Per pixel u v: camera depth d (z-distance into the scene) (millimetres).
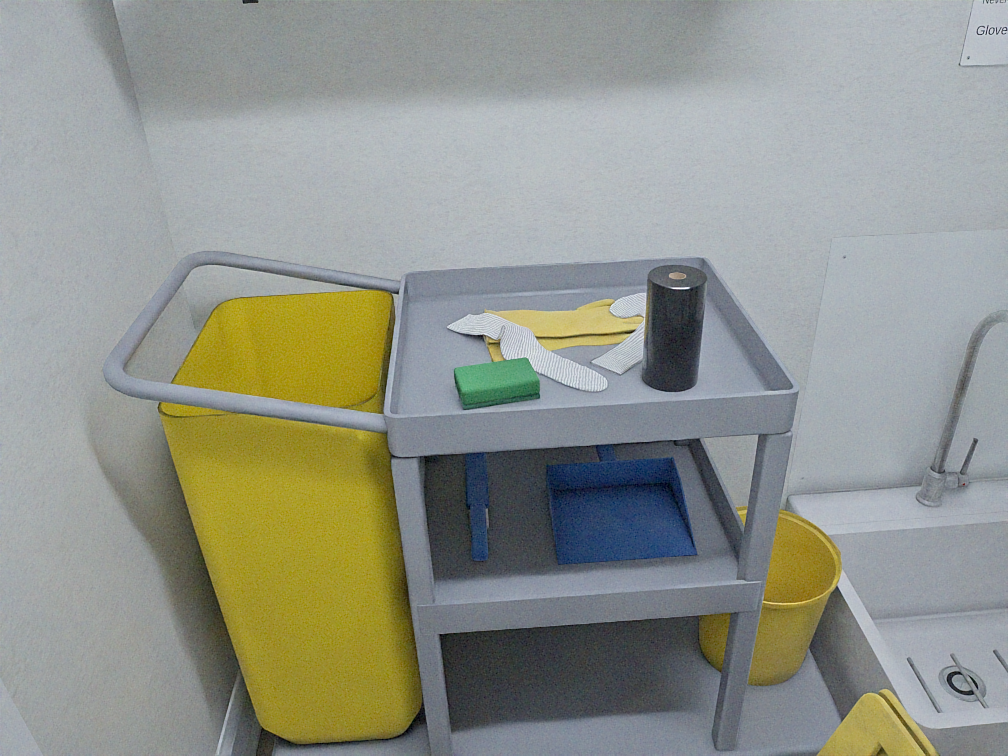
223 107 1300
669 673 1547
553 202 1414
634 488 1463
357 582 1204
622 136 1361
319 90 1296
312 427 1058
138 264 1260
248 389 1433
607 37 1279
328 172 1364
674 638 1620
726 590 1192
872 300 1546
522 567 1306
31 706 888
